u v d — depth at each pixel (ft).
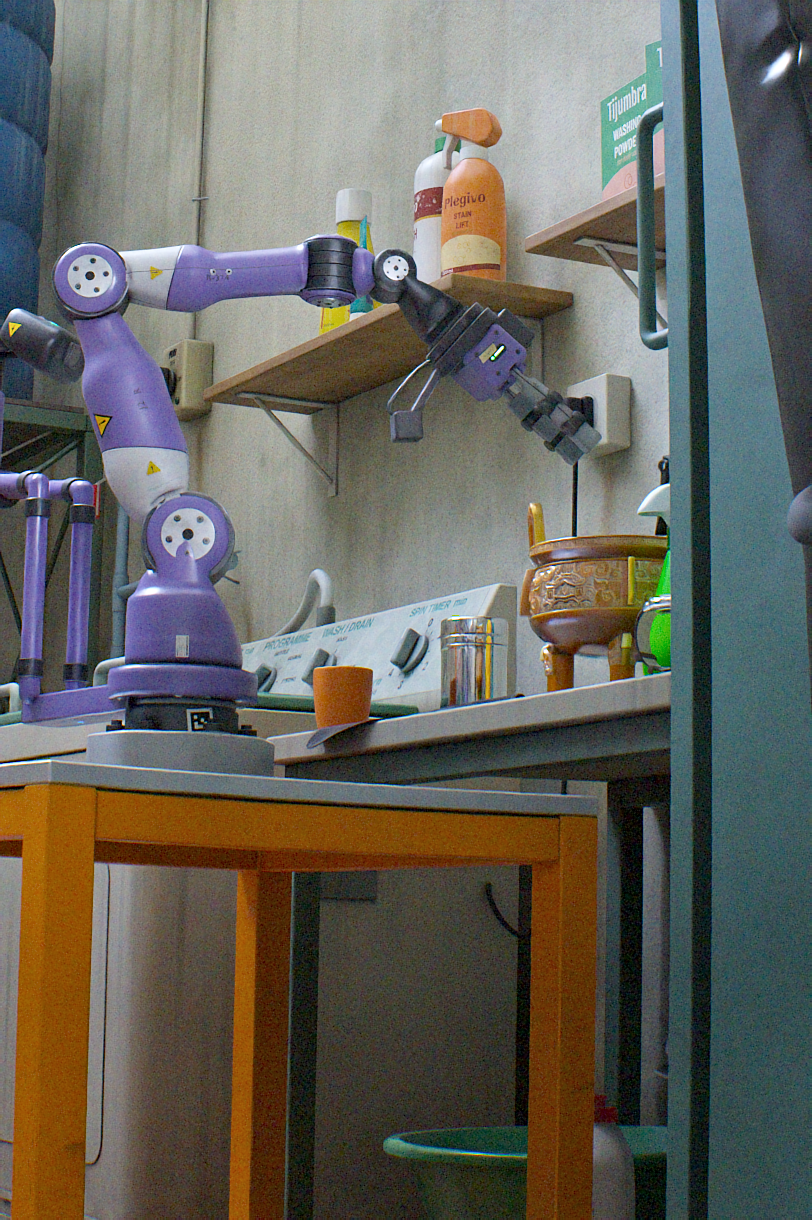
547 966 5.812
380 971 8.219
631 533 8.840
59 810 5.158
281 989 6.926
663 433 8.770
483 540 9.789
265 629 11.462
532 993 5.837
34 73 14.331
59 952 5.062
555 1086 5.682
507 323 6.661
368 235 10.540
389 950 8.258
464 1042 8.282
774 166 2.831
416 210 10.042
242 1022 6.898
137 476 6.356
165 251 6.607
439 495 10.180
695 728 4.824
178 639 6.174
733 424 4.891
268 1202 6.699
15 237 13.907
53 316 14.865
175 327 13.081
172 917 7.933
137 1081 7.723
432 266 9.888
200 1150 7.724
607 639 6.695
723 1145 4.447
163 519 6.308
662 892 8.238
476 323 6.580
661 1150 7.421
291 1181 7.281
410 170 10.924
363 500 10.789
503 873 8.550
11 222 13.942
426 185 10.021
